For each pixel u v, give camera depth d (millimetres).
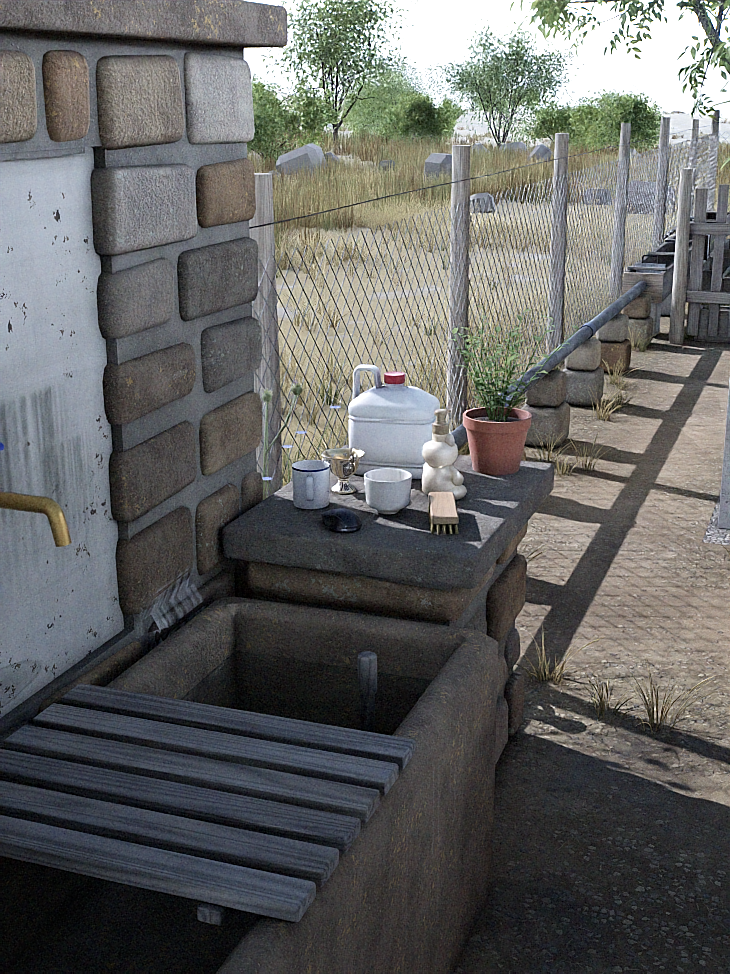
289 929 1597
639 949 2434
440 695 2197
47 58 1977
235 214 2604
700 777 3042
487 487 2902
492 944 2450
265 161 25385
